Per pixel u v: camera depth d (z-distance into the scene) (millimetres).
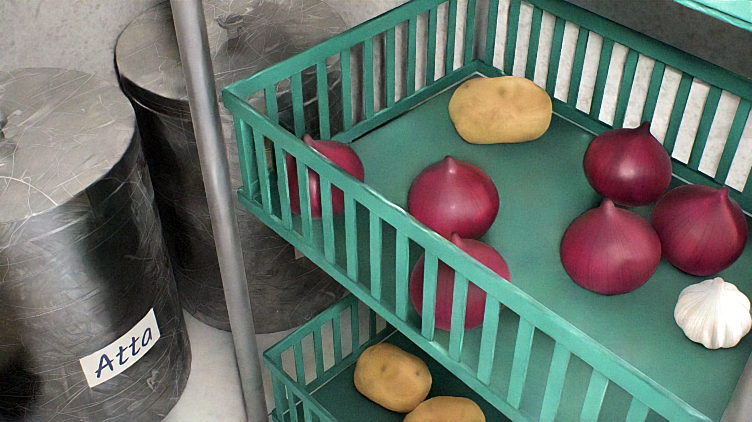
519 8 666
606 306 529
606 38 616
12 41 847
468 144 657
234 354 964
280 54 824
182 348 904
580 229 522
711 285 486
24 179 680
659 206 545
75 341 748
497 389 481
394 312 510
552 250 567
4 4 823
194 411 906
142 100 797
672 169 625
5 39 841
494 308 428
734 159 645
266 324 970
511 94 622
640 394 372
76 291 717
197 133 558
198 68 523
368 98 650
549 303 531
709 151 659
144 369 831
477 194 546
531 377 488
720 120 638
